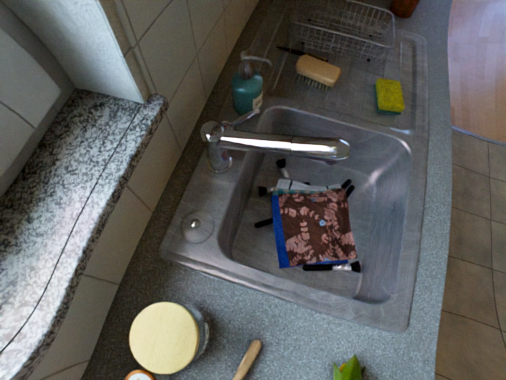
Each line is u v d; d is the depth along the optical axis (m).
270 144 0.477
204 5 0.521
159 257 0.549
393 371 0.474
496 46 2.119
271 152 0.487
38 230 0.365
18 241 0.359
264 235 0.743
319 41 0.721
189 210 0.584
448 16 0.863
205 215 0.573
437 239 0.572
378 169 0.772
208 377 0.471
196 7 0.494
